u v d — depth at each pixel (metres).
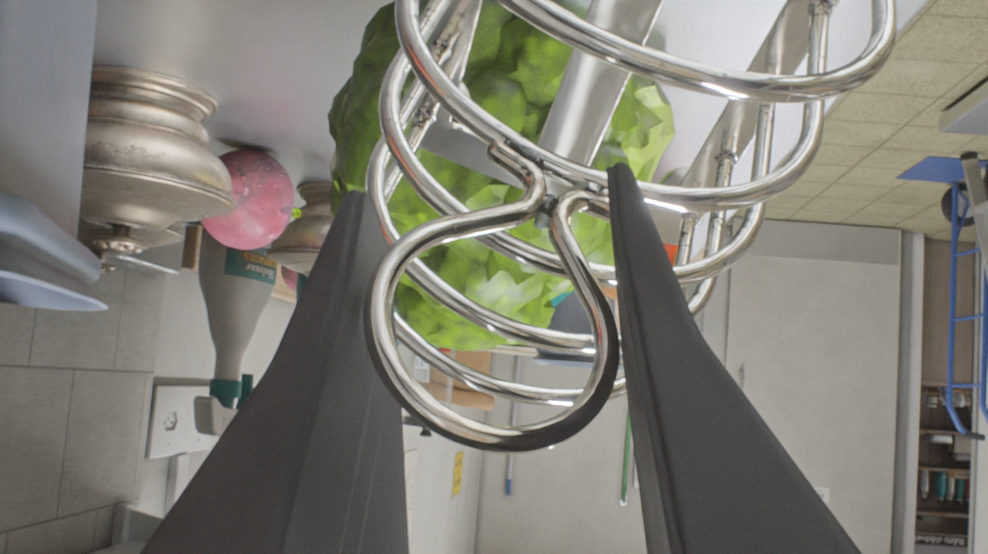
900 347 4.737
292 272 1.210
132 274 0.931
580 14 0.279
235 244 0.611
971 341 4.909
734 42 0.368
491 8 0.288
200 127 0.496
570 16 0.104
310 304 0.095
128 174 0.439
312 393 0.087
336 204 0.340
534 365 5.112
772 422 4.678
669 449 0.077
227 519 0.078
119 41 0.422
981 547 3.567
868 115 2.991
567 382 5.085
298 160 0.647
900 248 4.745
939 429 6.379
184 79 0.475
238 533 0.077
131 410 0.948
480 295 0.295
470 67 0.287
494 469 5.052
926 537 6.081
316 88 0.475
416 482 2.886
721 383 0.081
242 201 0.589
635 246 0.094
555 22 0.104
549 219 0.116
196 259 1.039
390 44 0.298
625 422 5.030
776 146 0.513
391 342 0.098
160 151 0.452
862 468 4.610
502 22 0.288
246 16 0.381
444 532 3.667
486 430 0.096
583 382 5.078
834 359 4.696
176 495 1.058
